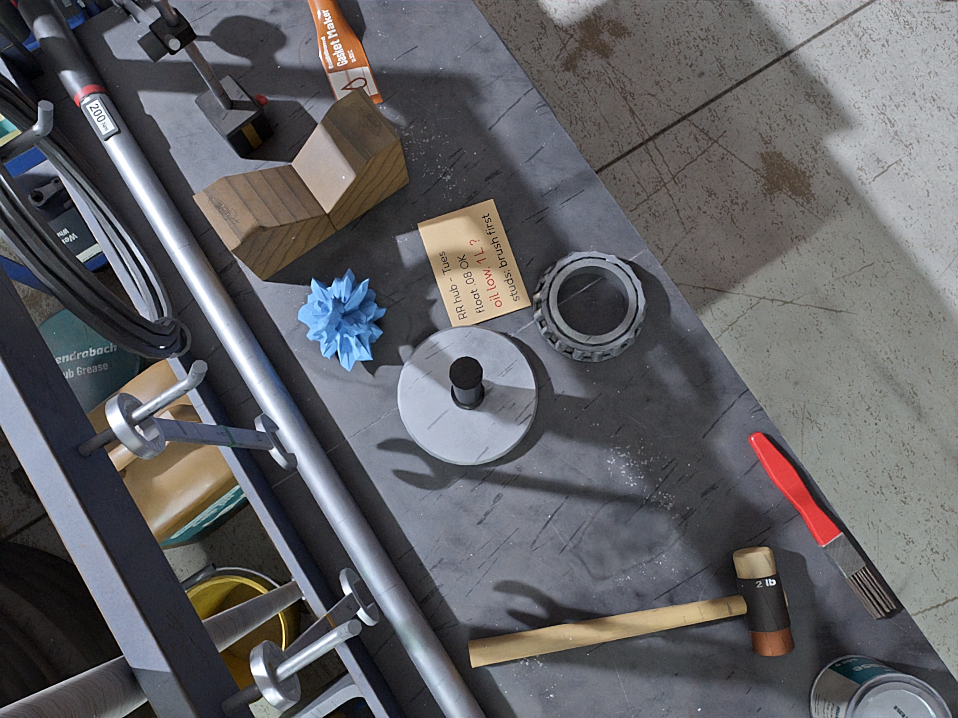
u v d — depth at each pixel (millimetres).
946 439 1532
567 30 1687
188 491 1191
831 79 1665
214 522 1419
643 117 1651
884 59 1673
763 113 1652
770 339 1568
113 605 366
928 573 1488
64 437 399
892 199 1618
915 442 1531
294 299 814
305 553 750
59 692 300
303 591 705
